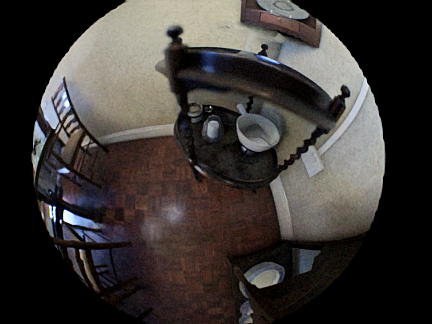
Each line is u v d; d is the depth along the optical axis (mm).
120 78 451
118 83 477
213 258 505
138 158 879
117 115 712
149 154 903
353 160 136
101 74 346
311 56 179
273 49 363
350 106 105
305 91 112
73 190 590
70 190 572
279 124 625
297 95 126
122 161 856
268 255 400
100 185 681
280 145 647
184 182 784
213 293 329
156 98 675
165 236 572
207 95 709
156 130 940
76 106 413
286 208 566
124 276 294
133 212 633
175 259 487
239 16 198
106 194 671
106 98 534
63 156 356
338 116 122
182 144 558
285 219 548
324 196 287
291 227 480
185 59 157
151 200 698
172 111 802
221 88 149
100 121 698
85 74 248
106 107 603
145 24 183
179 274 421
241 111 504
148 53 374
